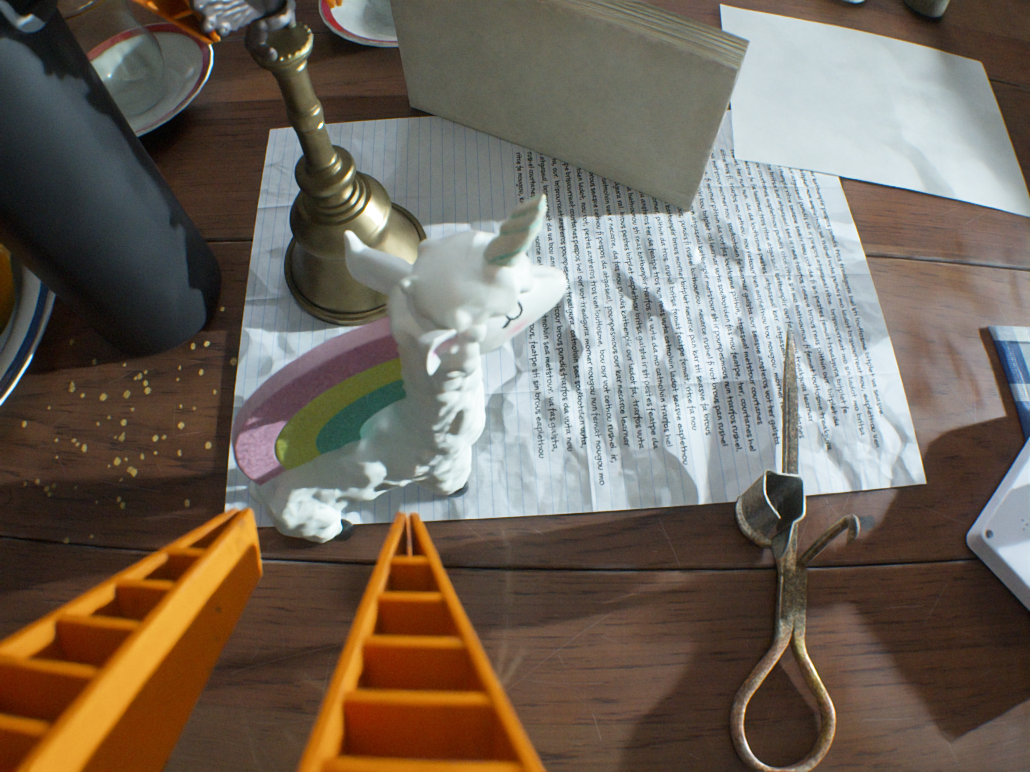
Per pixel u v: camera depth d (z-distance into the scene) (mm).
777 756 266
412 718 79
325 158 274
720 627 288
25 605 289
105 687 77
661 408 324
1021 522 284
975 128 399
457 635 95
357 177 305
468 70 345
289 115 250
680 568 299
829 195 373
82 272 261
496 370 332
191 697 101
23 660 80
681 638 286
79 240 246
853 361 333
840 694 275
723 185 374
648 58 285
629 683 280
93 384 332
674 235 361
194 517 307
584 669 282
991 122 402
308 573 298
